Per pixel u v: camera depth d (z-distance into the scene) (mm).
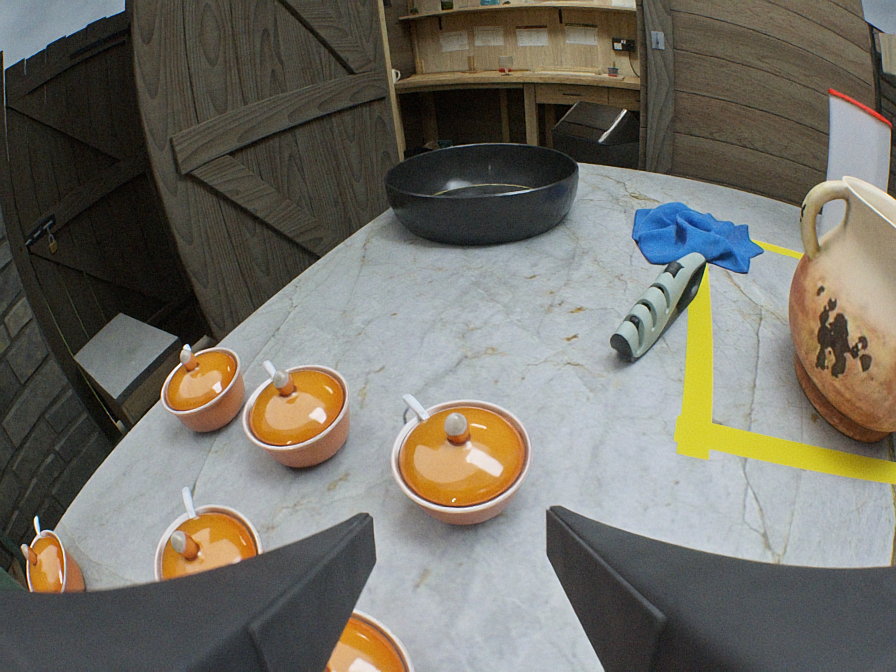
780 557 226
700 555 59
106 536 280
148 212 1426
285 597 56
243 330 534
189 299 1721
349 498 328
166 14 484
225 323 913
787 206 752
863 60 436
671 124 912
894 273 201
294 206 982
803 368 352
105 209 1212
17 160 673
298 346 494
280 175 935
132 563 262
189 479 345
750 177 902
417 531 301
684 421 351
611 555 71
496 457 282
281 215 956
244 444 379
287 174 953
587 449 345
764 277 523
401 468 293
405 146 2687
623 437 349
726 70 757
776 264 551
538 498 314
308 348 489
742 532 255
